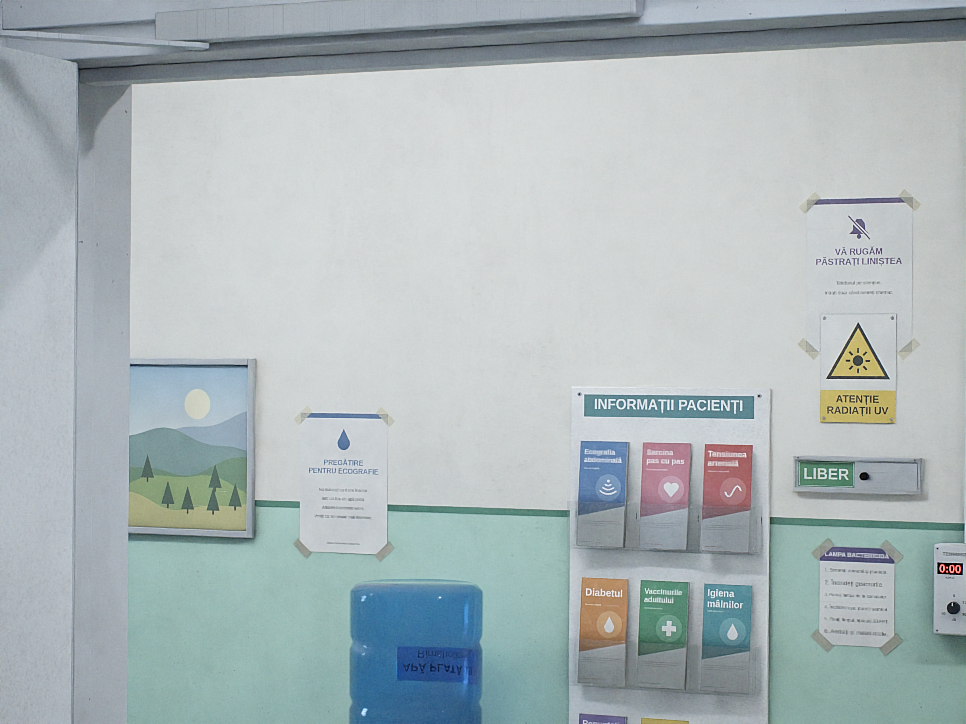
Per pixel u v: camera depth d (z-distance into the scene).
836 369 4.590
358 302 5.032
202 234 5.194
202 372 5.184
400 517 4.986
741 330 4.675
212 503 5.170
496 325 4.897
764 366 4.655
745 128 4.675
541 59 1.924
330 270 5.060
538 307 4.858
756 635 4.644
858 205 4.577
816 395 4.610
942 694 4.501
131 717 5.259
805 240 4.622
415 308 4.975
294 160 5.099
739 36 1.847
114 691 2.183
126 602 2.201
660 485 4.712
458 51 1.948
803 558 4.617
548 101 4.852
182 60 2.045
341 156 5.052
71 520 2.030
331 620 5.051
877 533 4.556
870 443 4.563
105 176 2.166
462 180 4.932
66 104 2.021
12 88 1.950
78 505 2.106
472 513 4.915
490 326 4.902
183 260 5.214
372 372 5.016
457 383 4.933
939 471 4.507
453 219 4.940
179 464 5.206
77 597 2.105
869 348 4.563
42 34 1.910
